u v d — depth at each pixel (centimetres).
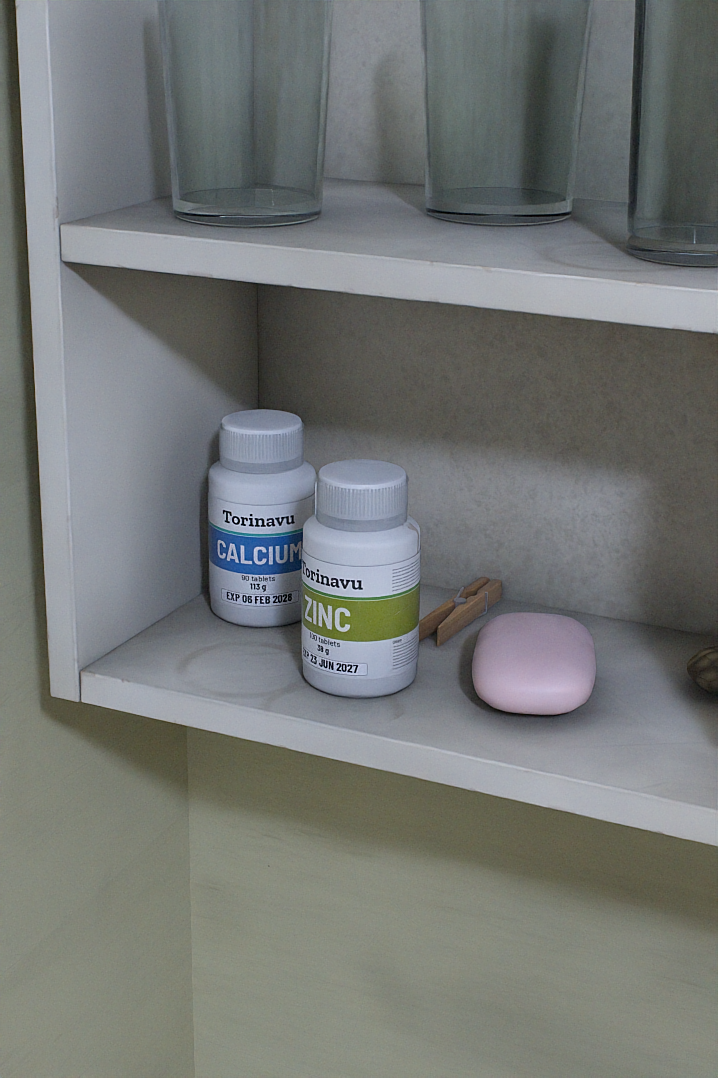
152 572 87.4
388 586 78.4
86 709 93.8
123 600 85.3
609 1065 98.3
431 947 101.1
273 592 86.9
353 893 102.4
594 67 81.7
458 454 90.5
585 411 86.9
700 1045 95.5
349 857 101.7
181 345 86.5
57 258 76.3
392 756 76.6
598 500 88.0
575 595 90.1
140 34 79.2
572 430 87.5
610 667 83.7
